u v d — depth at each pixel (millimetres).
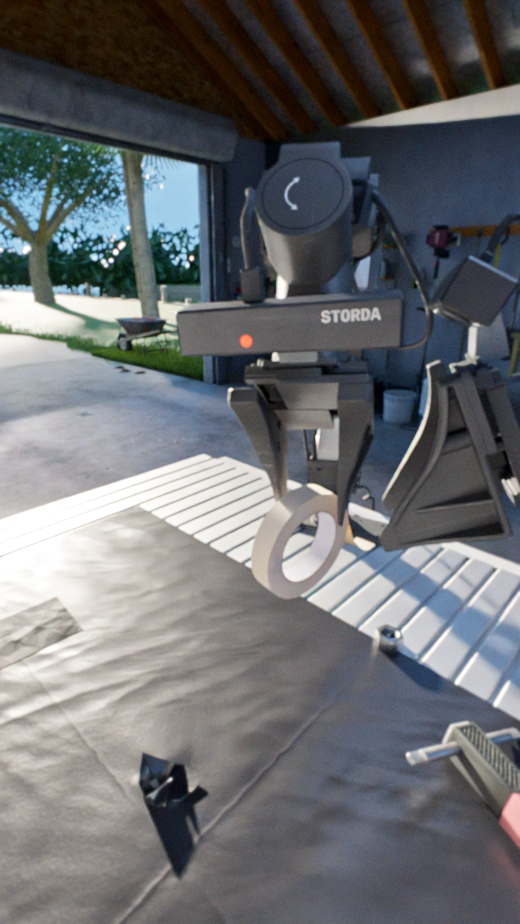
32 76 3498
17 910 336
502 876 357
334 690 515
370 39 3922
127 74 4350
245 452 3768
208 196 5315
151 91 4551
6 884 350
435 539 305
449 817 395
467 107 4189
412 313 5019
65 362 7495
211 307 265
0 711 488
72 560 745
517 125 3978
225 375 6217
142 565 734
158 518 875
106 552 767
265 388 365
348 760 441
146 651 567
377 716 485
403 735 466
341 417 307
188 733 465
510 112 3987
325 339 252
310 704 497
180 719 480
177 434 4178
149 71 4488
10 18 3624
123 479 3260
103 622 613
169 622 614
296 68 4464
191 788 413
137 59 4380
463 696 509
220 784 419
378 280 583
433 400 364
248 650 569
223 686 520
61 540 801
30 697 504
